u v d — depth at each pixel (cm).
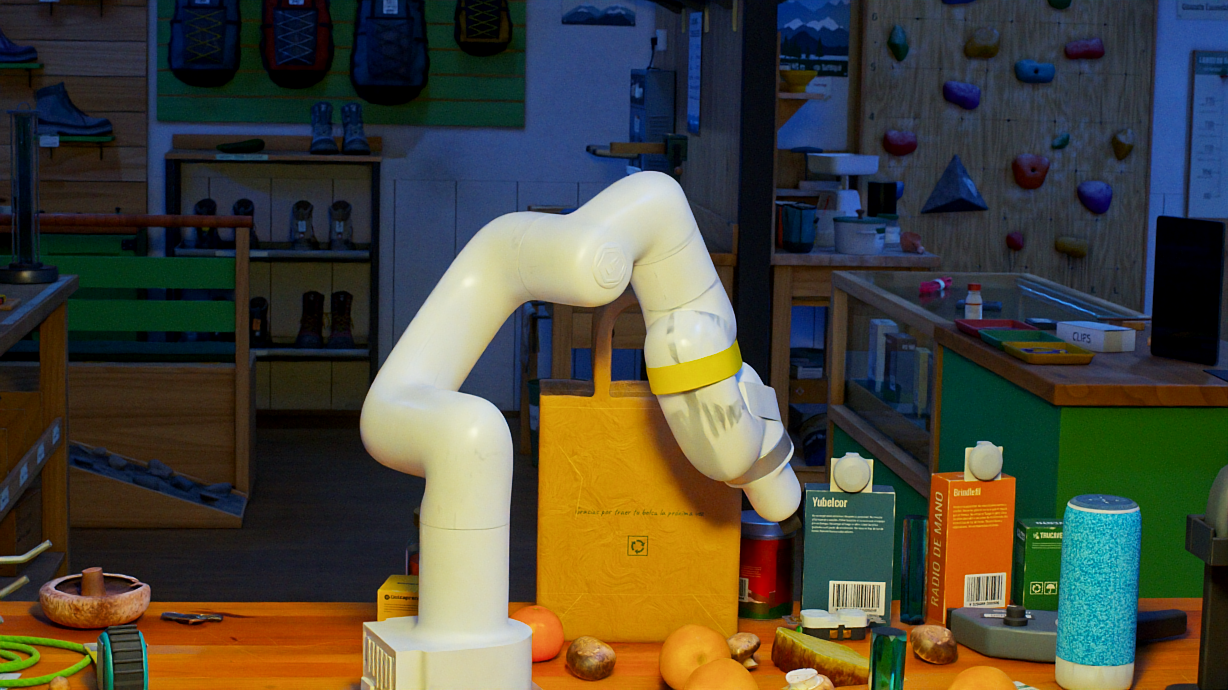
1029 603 250.9
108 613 231.8
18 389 747.8
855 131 942.5
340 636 234.2
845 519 241.3
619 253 205.6
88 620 231.5
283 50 894.9
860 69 933.3
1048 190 946.5
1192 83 955.5
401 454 202.5
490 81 923.3
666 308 213.3
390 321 933.4
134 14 904.5
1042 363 440.2
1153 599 258.0
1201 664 217.0
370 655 203.7
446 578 199.2
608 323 230.3
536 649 224.2
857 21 938.0
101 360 759.7
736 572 234.1
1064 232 949.5
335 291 929.4
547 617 225.1
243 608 244.7
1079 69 941.4
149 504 713.2
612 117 932.4
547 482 232.0
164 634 233.1
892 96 934.5
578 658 219.7
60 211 911.3
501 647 198.8
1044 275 951.0
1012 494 245.3
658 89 861.3
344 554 684.3
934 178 940.7
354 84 901.8
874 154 936.7
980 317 499.9
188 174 917.1
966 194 937.0
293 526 722.0
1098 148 946.5
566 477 232.2
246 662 223.4
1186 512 423.9
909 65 933.6
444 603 199.5
